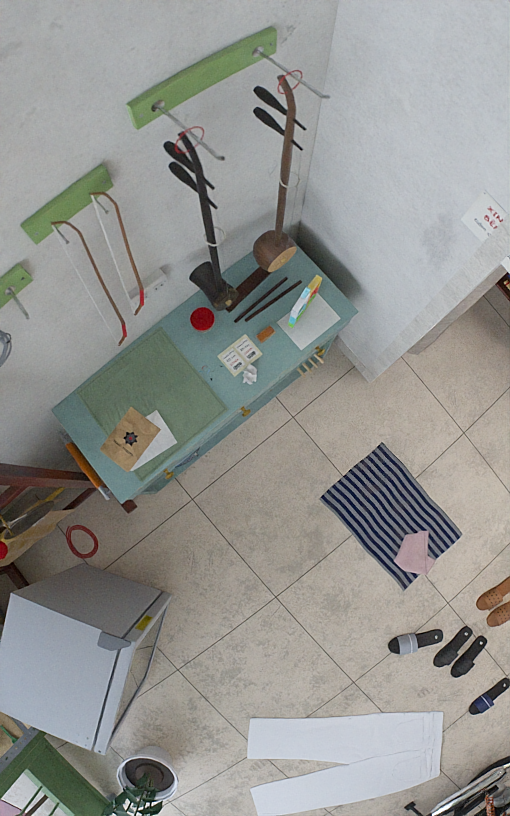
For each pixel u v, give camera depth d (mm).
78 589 1958
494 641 2386
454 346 2602
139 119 843
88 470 1848
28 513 1590
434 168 1072
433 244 1307
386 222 1426
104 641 1576
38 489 2473
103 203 1030
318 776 2278
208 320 1789
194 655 2389
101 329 1554
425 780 2262
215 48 809
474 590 2428
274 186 1518
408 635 2367
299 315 1772
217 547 2465
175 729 2328
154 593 2319
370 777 2273
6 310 1098
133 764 2157
